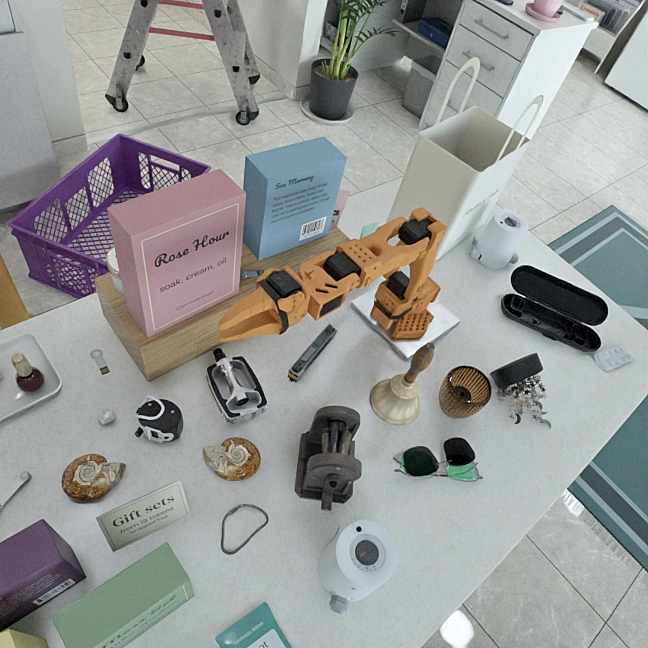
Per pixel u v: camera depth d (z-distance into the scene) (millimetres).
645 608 1387
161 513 588
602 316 959
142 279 573
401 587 616
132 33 2108
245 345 793
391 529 659
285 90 2735
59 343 730
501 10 2141
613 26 3828
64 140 2044
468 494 711
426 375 826
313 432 679
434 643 1237
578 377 890
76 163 2078
